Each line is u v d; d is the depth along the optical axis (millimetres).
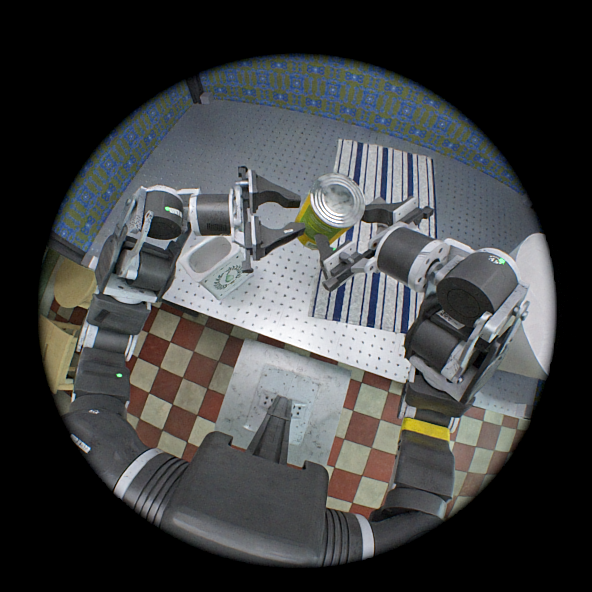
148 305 330
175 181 675
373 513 224
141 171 689
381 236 240
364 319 570
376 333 566
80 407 195
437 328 233
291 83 649
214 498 138
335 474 1197
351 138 719
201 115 752
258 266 606
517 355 317
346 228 289
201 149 707
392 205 285
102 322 287
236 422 828
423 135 676
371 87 585
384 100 612
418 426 293
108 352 310
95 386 222
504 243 632
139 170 690
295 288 592
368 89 595
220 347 1359
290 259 611
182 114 751
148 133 653
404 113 629
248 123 736
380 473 1196
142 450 178
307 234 333
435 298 232
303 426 817
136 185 674
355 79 575
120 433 176
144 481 150
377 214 302
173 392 1295
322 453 804
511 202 674
